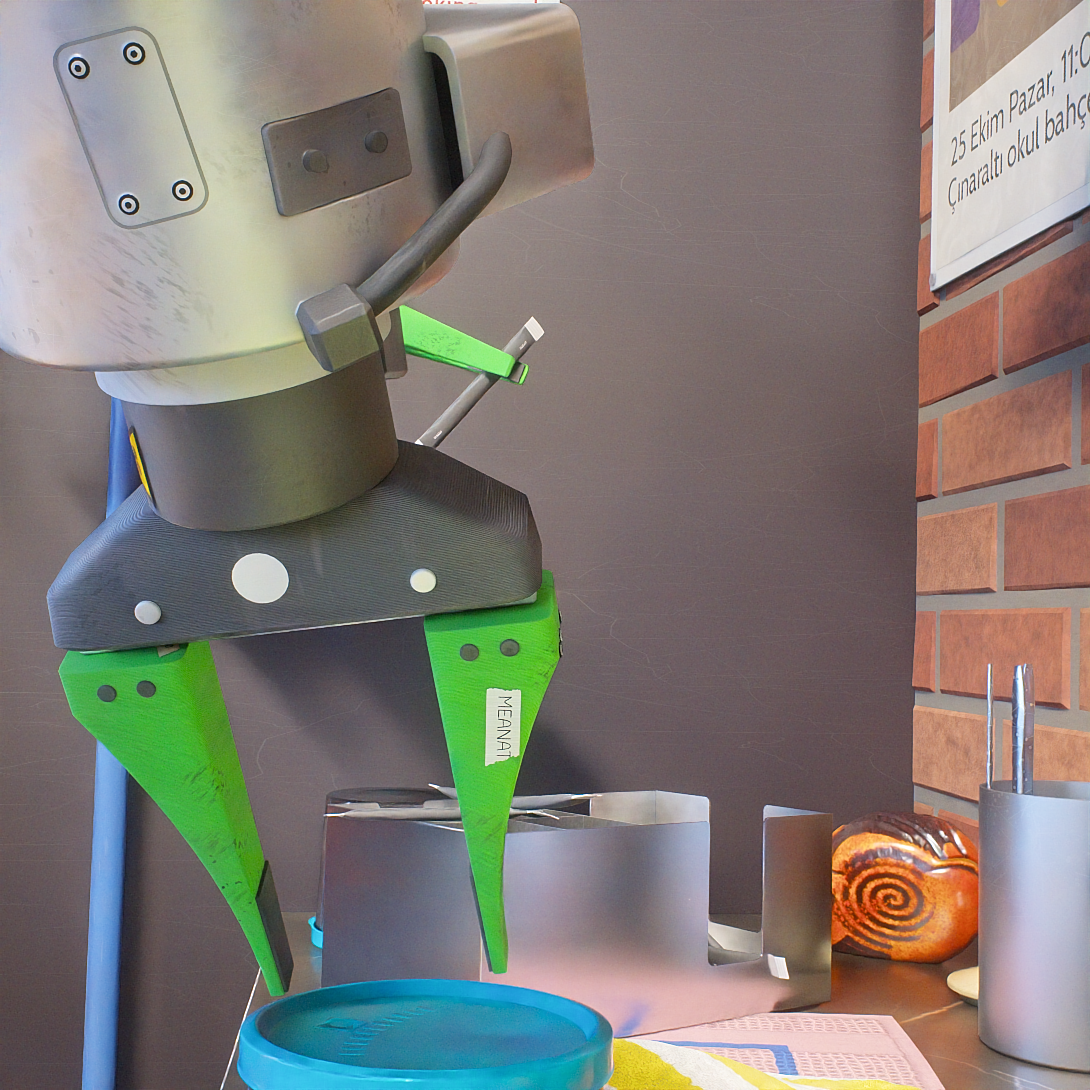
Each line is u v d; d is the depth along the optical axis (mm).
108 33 244
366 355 270
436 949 726
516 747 353
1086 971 718
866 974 915
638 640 1182
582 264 1193
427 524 322
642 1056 534
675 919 769
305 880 1144
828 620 1201
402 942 750
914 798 1200
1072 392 948
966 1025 801
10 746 1125
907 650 1207
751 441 1201
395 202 278
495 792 360
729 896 1180
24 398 1139
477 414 1177
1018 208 1019
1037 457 988
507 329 1183
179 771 356
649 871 760
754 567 1196
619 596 1183
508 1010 451
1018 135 1023
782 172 1215
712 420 1198
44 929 1121
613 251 1196
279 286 268
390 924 761
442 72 307
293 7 253
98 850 1080
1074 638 935
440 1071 374
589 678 1177
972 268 1097
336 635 1156
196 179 256
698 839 781
